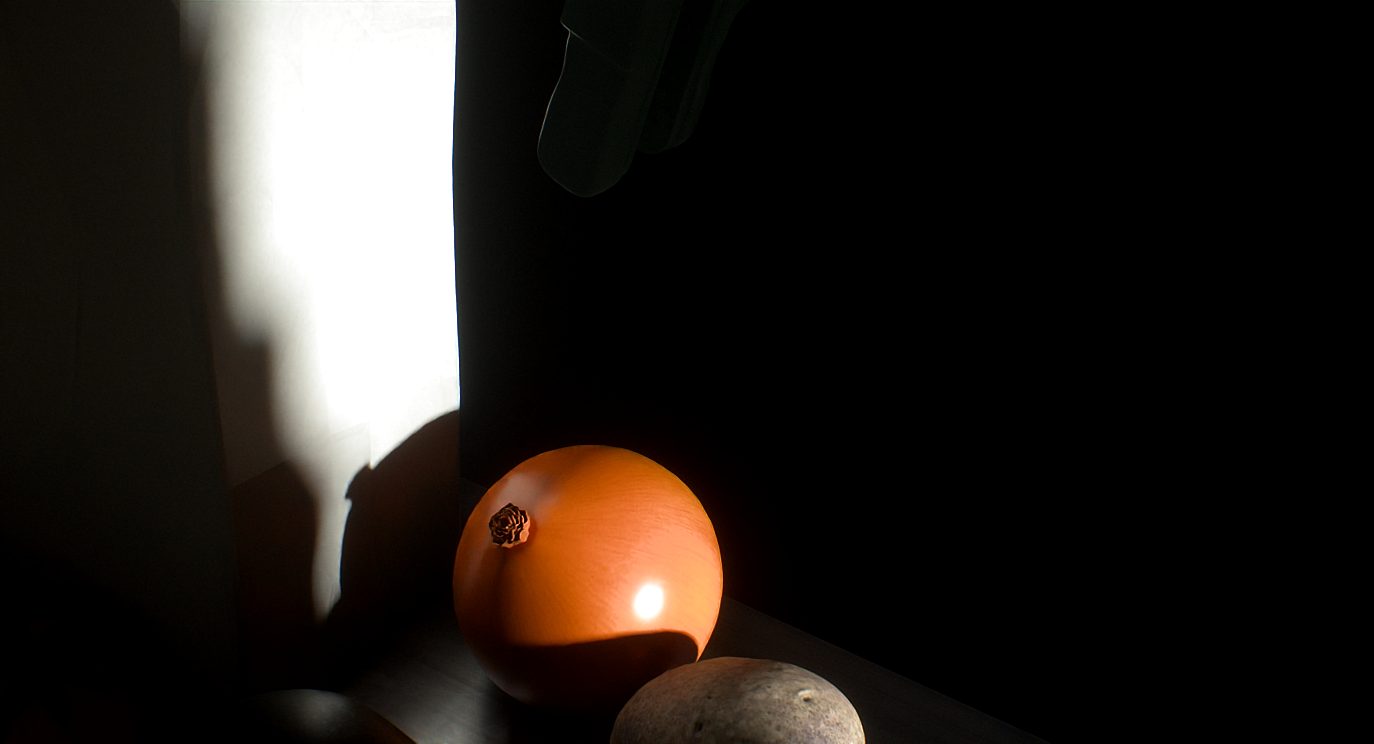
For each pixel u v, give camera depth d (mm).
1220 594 2318
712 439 2481
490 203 2815
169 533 757
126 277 710
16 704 745
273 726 699
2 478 780
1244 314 2682
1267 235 2806
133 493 755
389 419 806
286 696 710
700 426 2498
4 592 811
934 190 2861
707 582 784
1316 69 3110
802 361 2589
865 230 2791
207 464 736
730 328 2633
